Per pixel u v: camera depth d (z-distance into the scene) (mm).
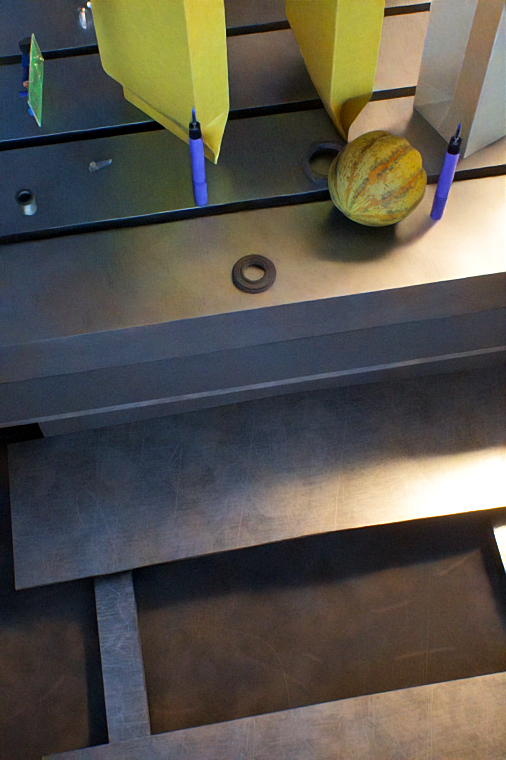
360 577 1174
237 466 1161
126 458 1175
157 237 1012
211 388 1109
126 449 1180
